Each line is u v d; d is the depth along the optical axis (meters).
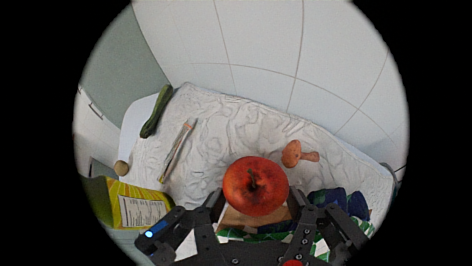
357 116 0.170
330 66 0.144
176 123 0.204
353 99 0.152
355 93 0.138
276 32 0.153
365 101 0.125
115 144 0.611
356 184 0.088
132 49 0.250
